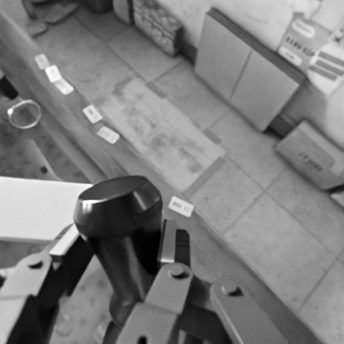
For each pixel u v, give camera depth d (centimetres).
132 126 130.3
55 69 27.7
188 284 8.0
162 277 8.3
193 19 126.7
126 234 9.6
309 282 105.9
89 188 11.6
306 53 93.6
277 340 6.1
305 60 95.7
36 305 7.3
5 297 6.7
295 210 117.8
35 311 7.2
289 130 125.4
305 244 112.0
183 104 137.6
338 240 113.3
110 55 148.5
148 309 6.4
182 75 145.3
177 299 7.4
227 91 133.0
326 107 102.0
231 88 129.0
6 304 6.4
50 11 160.3
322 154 107.1
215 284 8.0
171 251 9.8
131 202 9.7
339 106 97.4
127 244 9.8
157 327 5.9
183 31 138.4
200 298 8.0
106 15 161.3
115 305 11.8
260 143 130.7
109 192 10.5
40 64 27.8
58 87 26.8
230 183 121.4
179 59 149.9
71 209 15.0
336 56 86.2
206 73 136.9
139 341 5.7
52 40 150.9
